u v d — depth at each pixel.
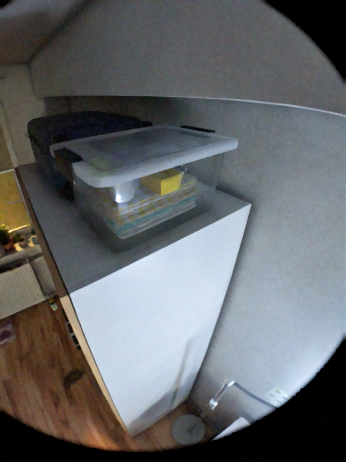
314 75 0.205
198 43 0.320
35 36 0.840
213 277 0.689
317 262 0.509
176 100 0.765
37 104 1.668
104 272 0.414
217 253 0.628
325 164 0.433
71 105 1.781
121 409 0.825
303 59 0.208
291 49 0.214
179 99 0.751
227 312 0.887
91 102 1.409
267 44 0.236
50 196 0.715
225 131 0.637
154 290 0.521
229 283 0.826
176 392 1.227
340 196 0.423
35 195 0.727
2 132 1.708
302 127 0.451
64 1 0.508
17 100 1.574
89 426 1.432
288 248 0.573
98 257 0.450
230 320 0.884
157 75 0.426
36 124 0.765
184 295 0.627
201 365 1.239
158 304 0.563
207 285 0.690
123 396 0.754
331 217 0.452
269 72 0.249
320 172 0.447
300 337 0.601
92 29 0.581
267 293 0.679
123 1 0.427
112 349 0.538
